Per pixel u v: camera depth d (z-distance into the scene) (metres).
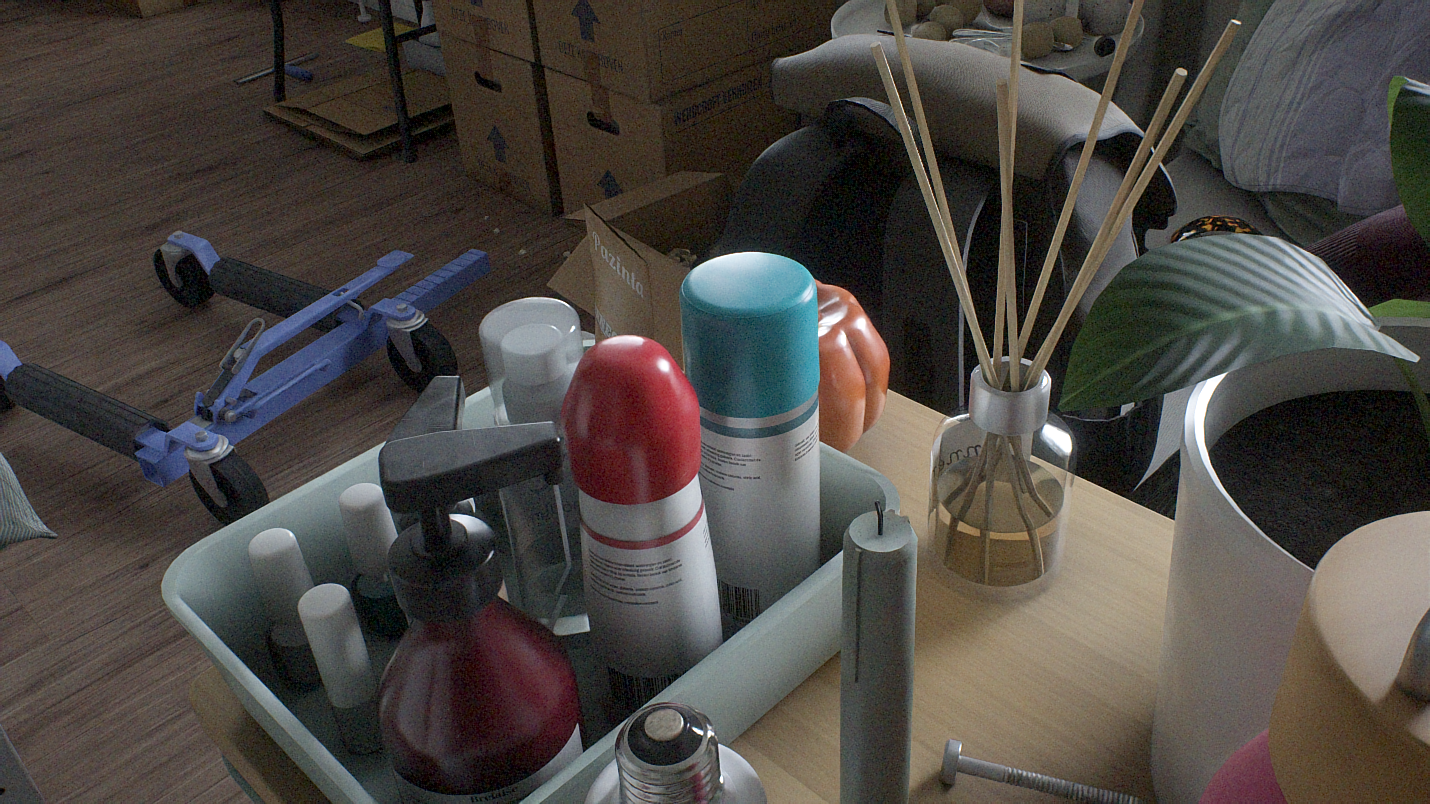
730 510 0.431
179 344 2.221
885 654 0.323
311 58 3.451
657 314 1.818
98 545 1.772
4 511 0.984
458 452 0.334
